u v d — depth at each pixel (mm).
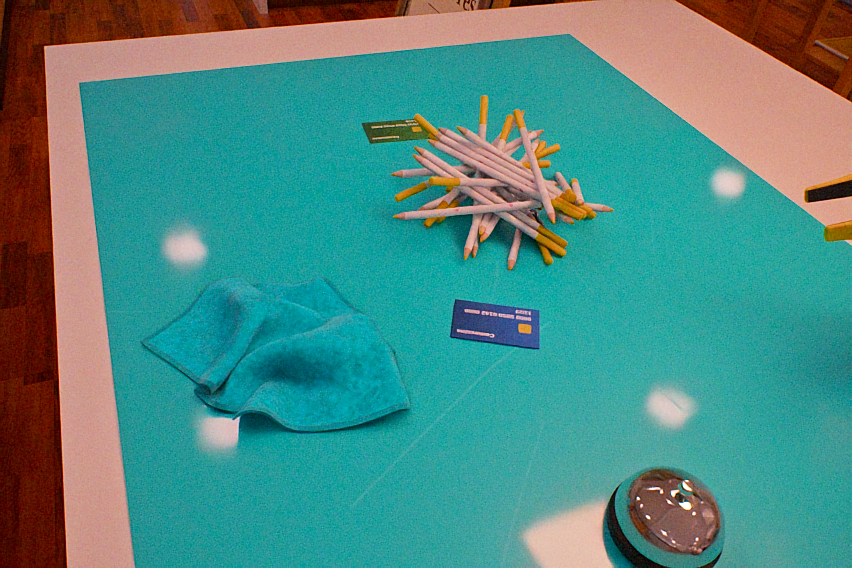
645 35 1274
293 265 724
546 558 503
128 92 974
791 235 828
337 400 580
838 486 567
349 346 584
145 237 741
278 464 546
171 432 561
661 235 810
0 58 2681
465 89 1055
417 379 621
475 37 1211
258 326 606
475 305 695
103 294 675
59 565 1312
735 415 616
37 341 1720
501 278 732
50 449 1497
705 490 504
